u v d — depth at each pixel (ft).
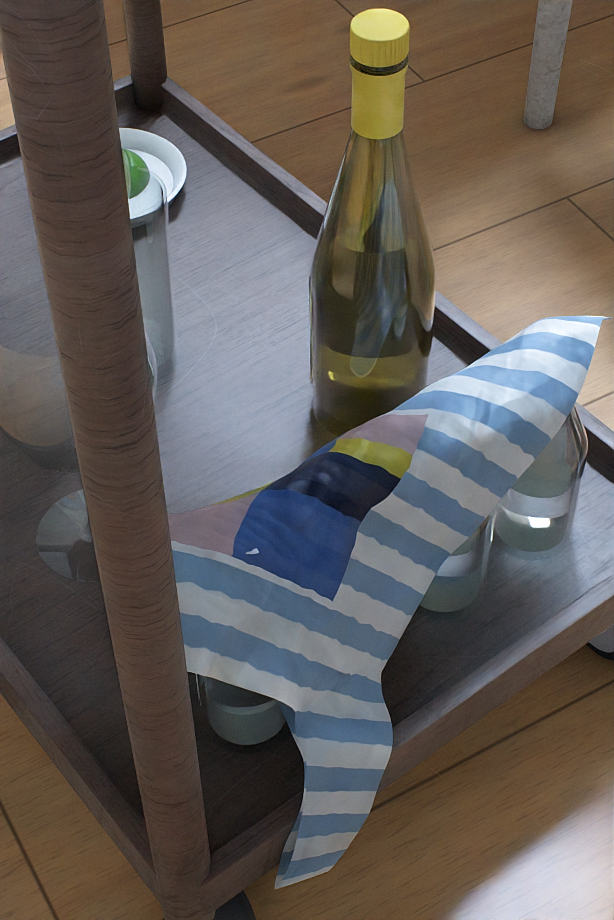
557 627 2.946
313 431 3.397
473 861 3.145
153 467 1.815
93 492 1.826
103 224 1.515
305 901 3.089
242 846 2.642
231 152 4.026
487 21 5.241
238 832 2.740
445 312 3.548
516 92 4.960
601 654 3.439
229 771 2.823
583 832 3.186
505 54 5.106
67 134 1.423
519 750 3.319
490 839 3.178
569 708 3.389
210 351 3.571
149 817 2.427
